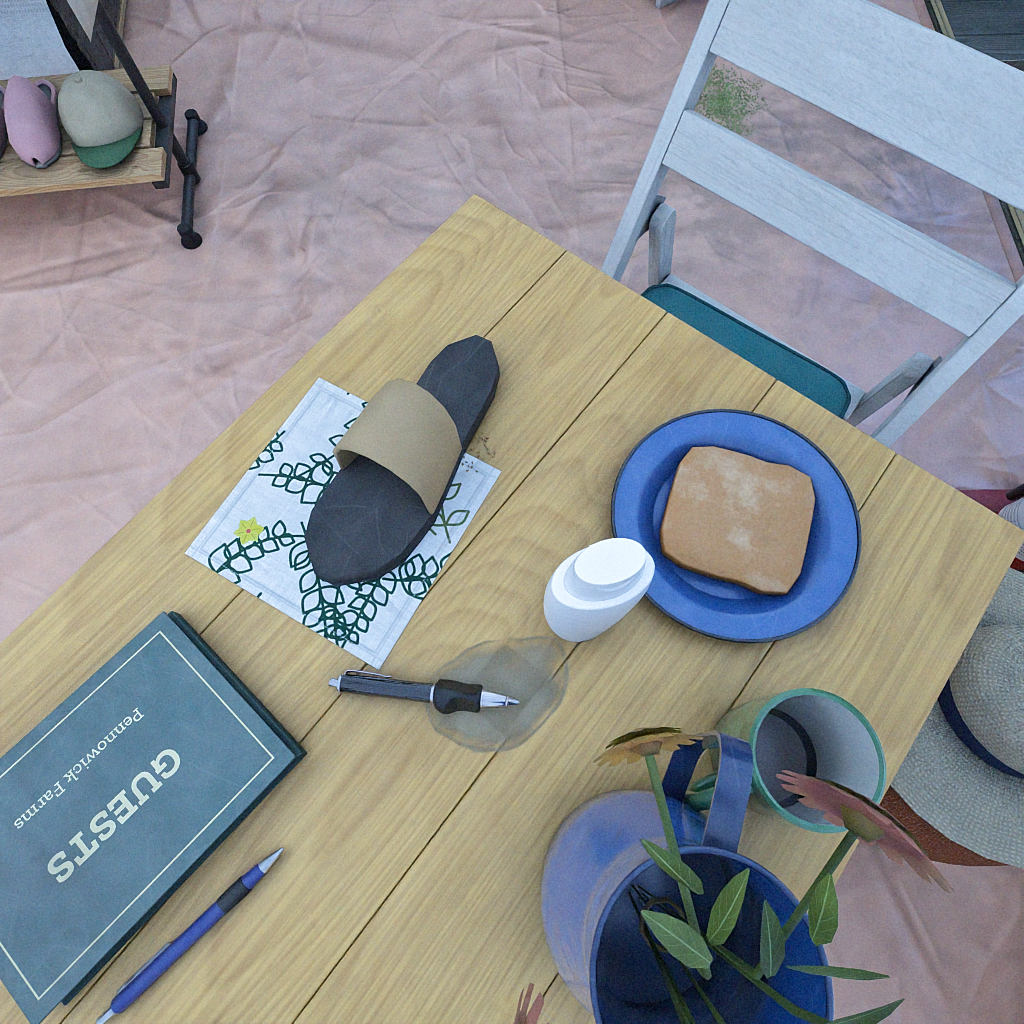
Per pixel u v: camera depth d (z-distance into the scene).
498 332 0.607
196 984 0.430
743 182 0.678
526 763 0.476
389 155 1.622
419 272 0.632
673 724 0.485
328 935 0.439
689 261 1.501
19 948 0.420
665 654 0.503
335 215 1.556
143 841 0.441
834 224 0.651
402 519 0.519
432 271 0.632
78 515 1.293
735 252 1.510
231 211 1.562
